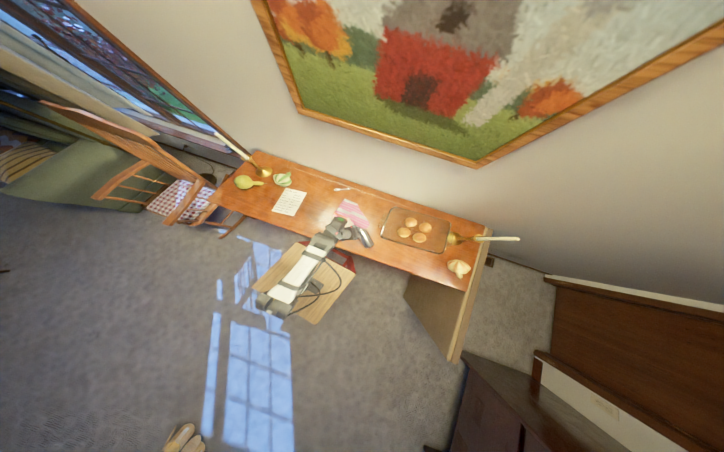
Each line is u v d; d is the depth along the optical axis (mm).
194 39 375
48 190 1055
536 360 1364
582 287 1351
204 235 1536
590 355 1214
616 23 169
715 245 455
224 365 1232
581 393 1100
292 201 832
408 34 233
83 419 1089
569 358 1293
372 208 851
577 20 175
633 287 1098
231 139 908
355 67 304
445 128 369
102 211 1545
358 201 859
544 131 295
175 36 385
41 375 1146
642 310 1123
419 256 784
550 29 187
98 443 1059
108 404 1121
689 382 887
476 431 955
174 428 1075
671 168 300
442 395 1262
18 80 816
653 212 415
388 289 1490
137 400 1137
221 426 1123
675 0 148
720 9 145
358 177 849
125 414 1111
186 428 1094
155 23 369
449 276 762
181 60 455
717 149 252
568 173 387
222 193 821
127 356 1211
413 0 200
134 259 1428
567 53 200
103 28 431
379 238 800
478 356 1351
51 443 1045
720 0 142
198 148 1443
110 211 1550
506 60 225
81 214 1523
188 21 338
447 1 192
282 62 339
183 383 1183
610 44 183
